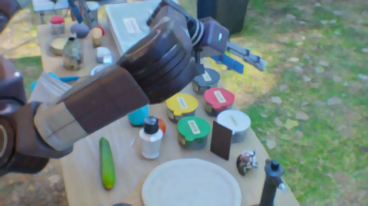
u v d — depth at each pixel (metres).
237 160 1.530
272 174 1.315
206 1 3.751
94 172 1.516
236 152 1.623
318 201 2.642
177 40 0.795
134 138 1.647
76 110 0.833
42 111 0.865
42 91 1.695
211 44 1.119
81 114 0.835
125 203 1.287
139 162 1.562
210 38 1.118
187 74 0.782
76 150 1.586
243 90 3.393
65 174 1.502
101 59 1.967
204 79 1.833
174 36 0.786
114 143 1.623
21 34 3.810
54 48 2.001
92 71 1.910
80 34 2.095
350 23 4.262
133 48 0.790
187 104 1.711
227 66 1.269
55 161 2.762
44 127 0.858
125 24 2.069
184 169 1.529
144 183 1.457
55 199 2.550
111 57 2.018
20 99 1.003
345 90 3.465
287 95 3.379
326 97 3.385
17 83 0.983
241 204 1.446
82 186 1.468
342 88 3.483
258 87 3.431
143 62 0.760
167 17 0.933
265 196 1.372
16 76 0.981
